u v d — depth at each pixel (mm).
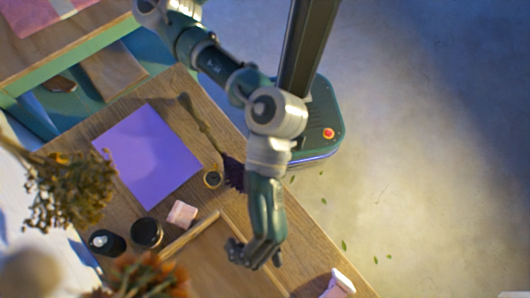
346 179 1814
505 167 1892
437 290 1662
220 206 902
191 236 847
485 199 1825
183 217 855
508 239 1763
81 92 1387
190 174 913
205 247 860
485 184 1852
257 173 520
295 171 1811
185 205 865
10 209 603
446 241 1741
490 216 1797
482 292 1671
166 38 634
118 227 869
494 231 1772
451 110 1986
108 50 1439
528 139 1956
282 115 498
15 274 132
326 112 1659
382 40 2113
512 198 1836
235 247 527
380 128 1921
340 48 2075
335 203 1769
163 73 1016
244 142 962
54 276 141
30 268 134
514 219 1799
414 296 1646
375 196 1794
